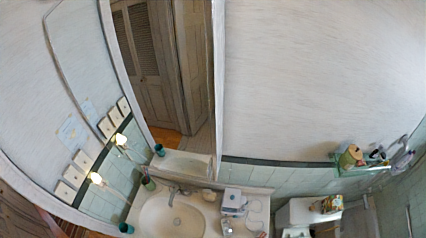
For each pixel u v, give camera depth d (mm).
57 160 364
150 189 854
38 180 248
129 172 887
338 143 482
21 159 186
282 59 334
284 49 316
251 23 293
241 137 551
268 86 393
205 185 875
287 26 278
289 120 456
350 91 332
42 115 299
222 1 238
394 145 407
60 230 856
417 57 139
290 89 384
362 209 914
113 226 625
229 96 440
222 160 666
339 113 392
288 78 364
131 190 895
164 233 753
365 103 338
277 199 955
